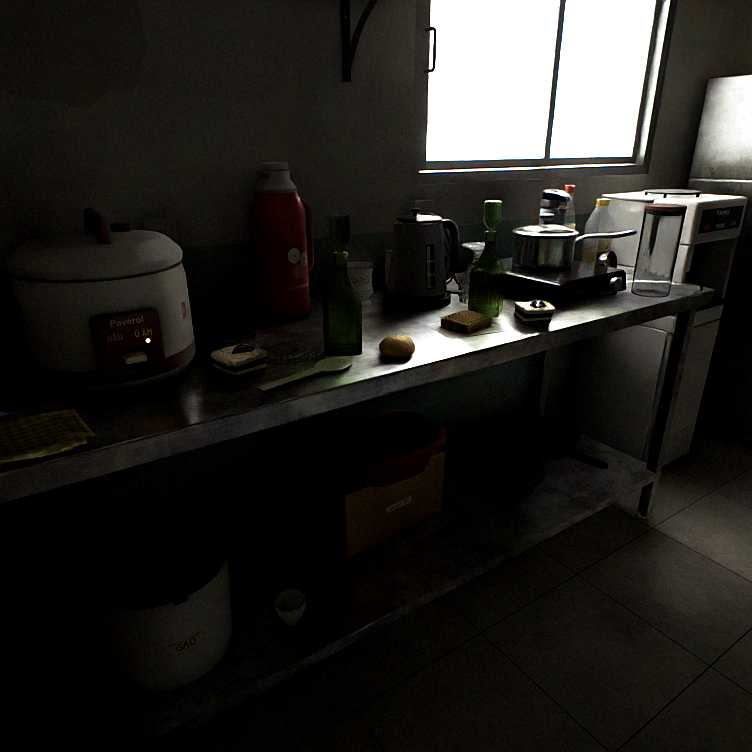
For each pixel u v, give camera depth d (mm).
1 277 1168
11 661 1202
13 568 1366
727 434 2473
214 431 882
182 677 1133
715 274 2102
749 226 2226
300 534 1592
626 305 1480
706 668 1414
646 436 2144
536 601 1625
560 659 1441
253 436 1628
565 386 2423
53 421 845
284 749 1229
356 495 1443
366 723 1284
